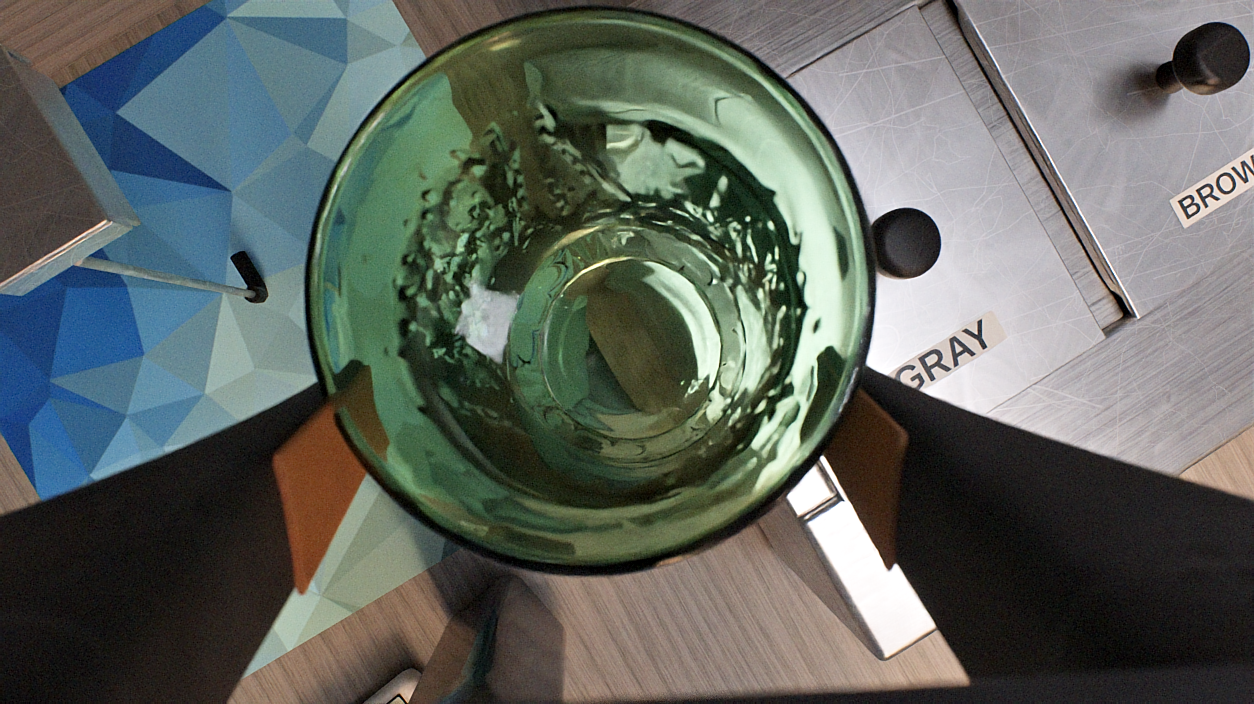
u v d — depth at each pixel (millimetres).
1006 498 80
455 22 453
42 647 60
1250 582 62
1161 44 296
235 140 446
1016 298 293
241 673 86
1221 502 75
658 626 460
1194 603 60
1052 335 294
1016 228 293
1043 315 294
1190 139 296
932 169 291
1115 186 295
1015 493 80
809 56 297
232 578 84
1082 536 71
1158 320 304
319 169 449
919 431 98
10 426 440
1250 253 306
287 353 448
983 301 292
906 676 468
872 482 109
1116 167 295
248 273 438
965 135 292
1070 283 294
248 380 447
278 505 97
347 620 451
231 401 447
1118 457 304
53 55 426
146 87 443
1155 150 296
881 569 299
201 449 95
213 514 83
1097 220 295
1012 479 82
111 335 443
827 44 297
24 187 253
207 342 446
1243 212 298
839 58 289
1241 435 479
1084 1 294
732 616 463
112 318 443
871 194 290
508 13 455
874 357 290
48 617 62
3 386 440
